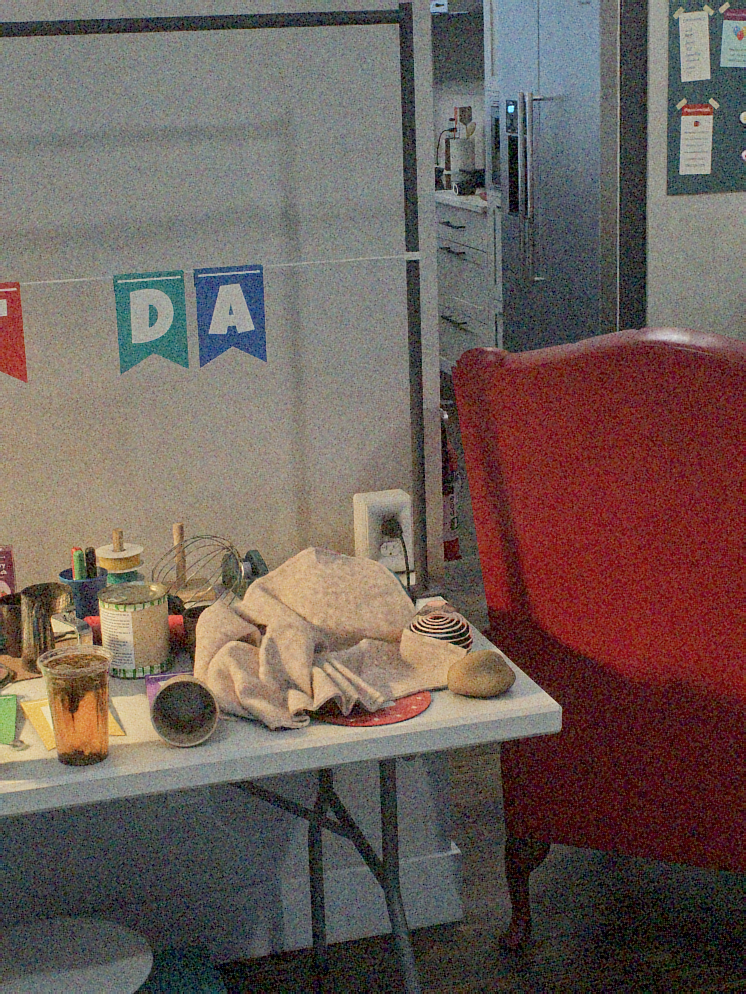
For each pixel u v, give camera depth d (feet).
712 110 18.322
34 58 8.959
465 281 24.831
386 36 9.455
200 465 9.729
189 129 9.270
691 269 18.712
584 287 18.940
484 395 9.263
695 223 18.597
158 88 9.174
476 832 12.013
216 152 9.340
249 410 9.734
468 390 9.289
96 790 7.286
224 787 10.237
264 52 9.287
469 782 12.808
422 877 10.703
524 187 19.945
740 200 18.684
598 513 9.264
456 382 9.303
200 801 10.195
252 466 9.817
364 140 9.556
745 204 18.712
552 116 19.298
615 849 10.057
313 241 9.609
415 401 9.128
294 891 10.473
